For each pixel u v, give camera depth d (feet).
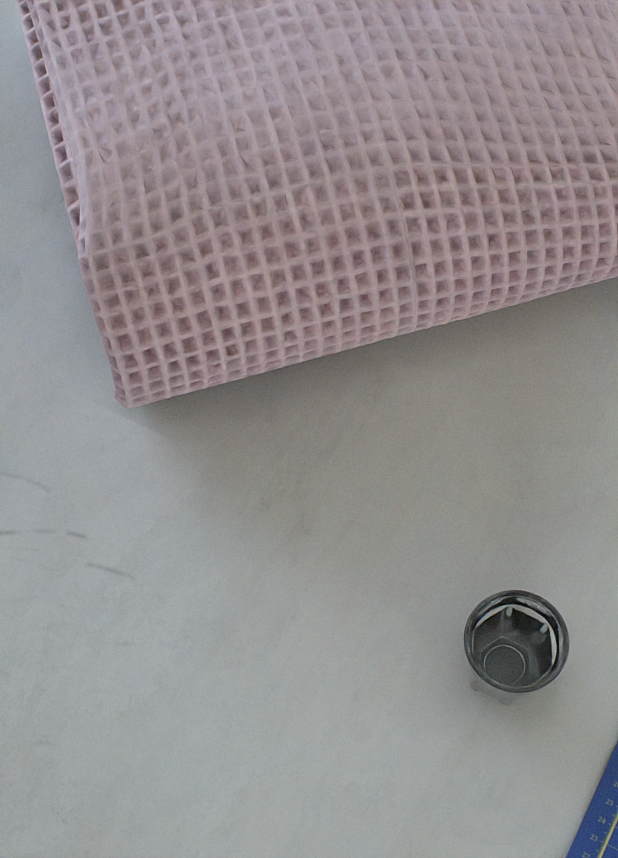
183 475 2.380
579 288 2.520
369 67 2.114
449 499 2.350
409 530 2.328
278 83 2.107
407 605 2.272
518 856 2.095
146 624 2.268
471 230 2.127
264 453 2.394
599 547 2.307
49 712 2.208
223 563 2.310
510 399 2.428
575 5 2.159
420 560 2.305
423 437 2.400
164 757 2.173
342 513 2.344
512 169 2.119
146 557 2.318
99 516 2.351
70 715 2.205
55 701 2.215
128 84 2.119
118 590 2.294
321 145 2.080
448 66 2.119
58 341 2.498
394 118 2.091
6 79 2.761
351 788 2.146
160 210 2.052
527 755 2.161
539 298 2.513
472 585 2.284
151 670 2.234
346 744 2.176
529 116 2.119
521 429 2.402
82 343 2.495
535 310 2.503
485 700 2.201
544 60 2.129
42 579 2.305
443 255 2.135
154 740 2.185
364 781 2.150
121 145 2.065
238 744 2.180
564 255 2.205
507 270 2.184
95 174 2.057
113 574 2.306
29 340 2.501
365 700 2.206
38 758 2.176
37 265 2.569
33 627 2.269
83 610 2.280
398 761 2.163
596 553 2.302
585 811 2.121
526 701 2.198
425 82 2.110
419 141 2.092
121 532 2.338
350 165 2.084
